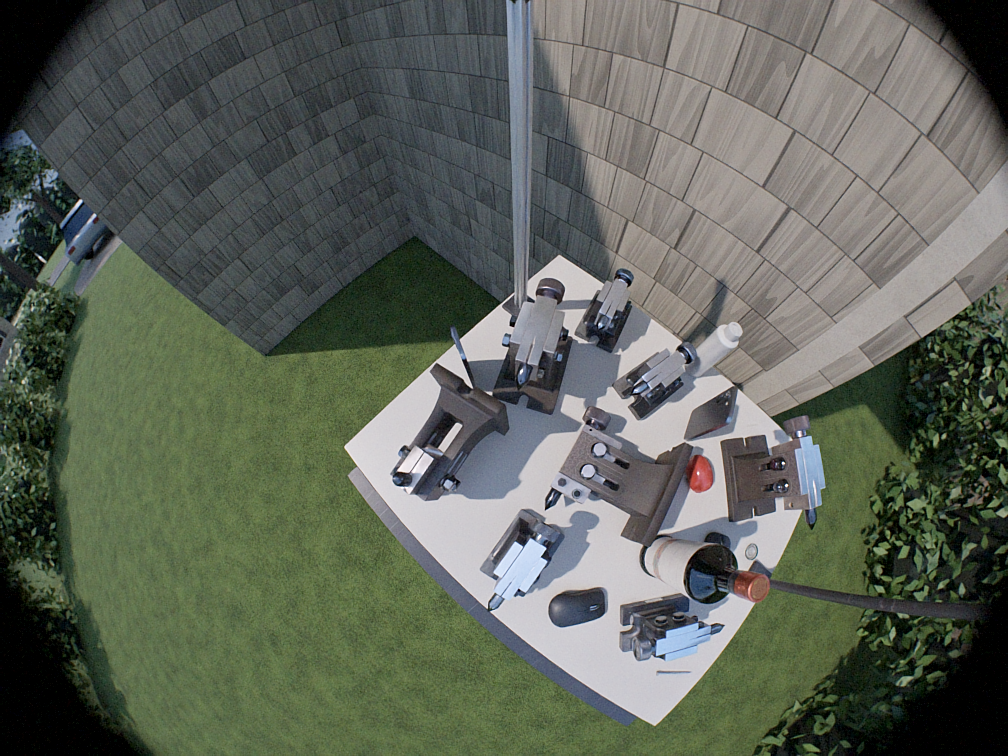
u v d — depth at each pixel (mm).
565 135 676
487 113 789
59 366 1716
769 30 200
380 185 1581
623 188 678
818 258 399
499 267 1487
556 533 378
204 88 556
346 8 684
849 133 217
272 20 545
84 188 360
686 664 330
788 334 557
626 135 559
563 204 877
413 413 573
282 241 1336
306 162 1153
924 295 228
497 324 654
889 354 340
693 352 488
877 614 606
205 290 1112
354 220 1617
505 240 1271
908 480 794
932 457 991
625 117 526
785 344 579
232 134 784
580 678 343
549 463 524
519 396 566
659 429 540
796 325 526
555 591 423
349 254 1755
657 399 549
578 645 374
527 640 384
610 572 432
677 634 296
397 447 544
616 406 565
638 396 556
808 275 438
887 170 196
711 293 686
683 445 411
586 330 621
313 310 1803
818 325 474
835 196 304
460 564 449
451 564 449
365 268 1932
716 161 453
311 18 644
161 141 551
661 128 488
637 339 628
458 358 622
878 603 128
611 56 428
